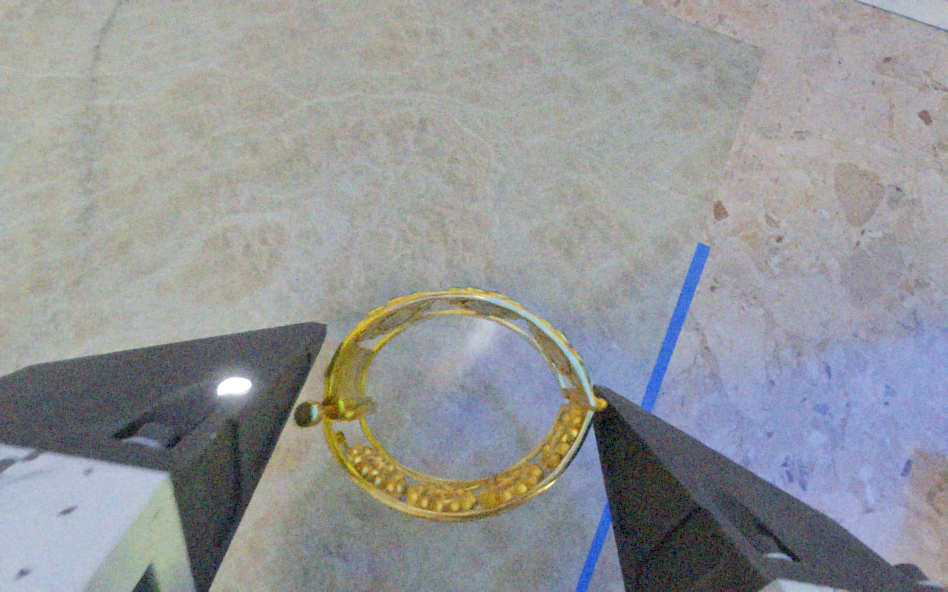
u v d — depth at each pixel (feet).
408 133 0.792
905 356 0.670
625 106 0.835
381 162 0.765
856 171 0.806
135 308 0.647
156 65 0.834
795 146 0.824
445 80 0.845
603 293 0.683
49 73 0.817
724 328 0.678
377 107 0.813
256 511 0.551
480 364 0.633
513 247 0.709
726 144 0.808
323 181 0.745
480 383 0.623
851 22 0.966
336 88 0.827
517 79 0.853
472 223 0.724
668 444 0.298
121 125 0.776
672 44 0.906
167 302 0.653
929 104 0.878
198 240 0.694
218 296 0.659
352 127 0.793
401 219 0.722
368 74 0.844
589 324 0.663
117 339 0.629
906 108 0.872
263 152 0.764
